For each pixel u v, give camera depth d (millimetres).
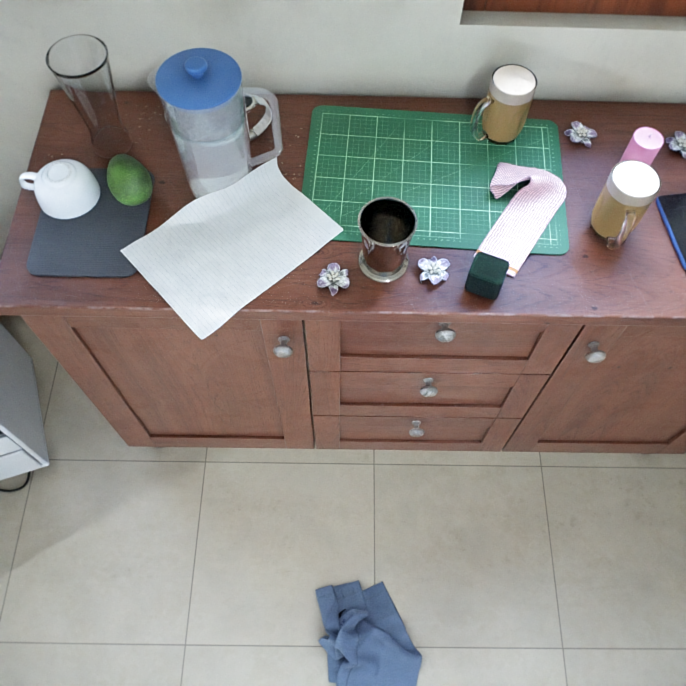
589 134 1233
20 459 1647
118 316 1084
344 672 1587
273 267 1100
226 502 1781
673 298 1089
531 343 1214
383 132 1235
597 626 1660
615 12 1166
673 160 1222
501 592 1692
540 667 1616
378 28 1159
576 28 1155
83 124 1234
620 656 1630
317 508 1778
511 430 1583
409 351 1246
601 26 1157
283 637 1636
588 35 1167
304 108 1262
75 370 1312
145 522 1754
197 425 1594
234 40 1183
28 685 1579
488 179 1190
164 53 1208
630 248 1132
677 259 1124
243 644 1628
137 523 1752
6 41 1188
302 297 1077
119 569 1700
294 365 1284
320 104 1267
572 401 1448
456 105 1273
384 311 1069
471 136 1234
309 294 1080
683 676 1612
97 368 1303
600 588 1700
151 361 1292
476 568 1717
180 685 1585
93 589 1678
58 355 1255
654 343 1210
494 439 1639
